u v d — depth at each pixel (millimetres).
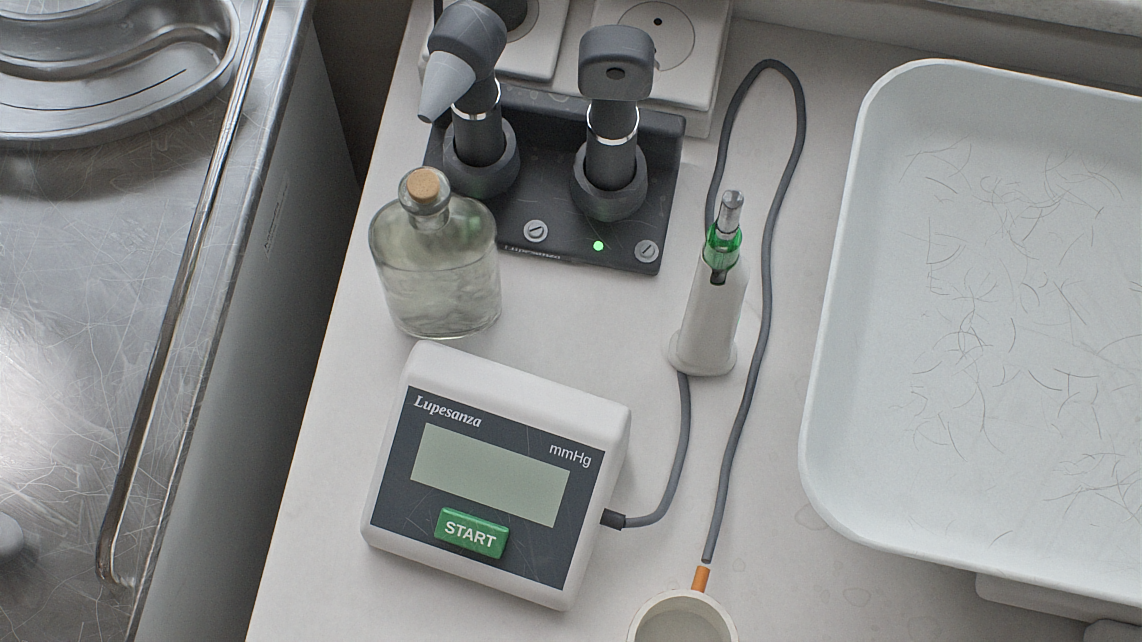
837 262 906
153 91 977
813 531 949
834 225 1014
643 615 891
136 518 890
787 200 1020
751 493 956
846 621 931
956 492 903
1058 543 894
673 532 948
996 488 904
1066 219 959
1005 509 900
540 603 924
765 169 1027
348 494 954
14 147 951
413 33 1057
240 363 1036
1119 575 885
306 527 947
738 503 954
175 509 952
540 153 1016
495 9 990
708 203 1012
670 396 976
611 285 999
